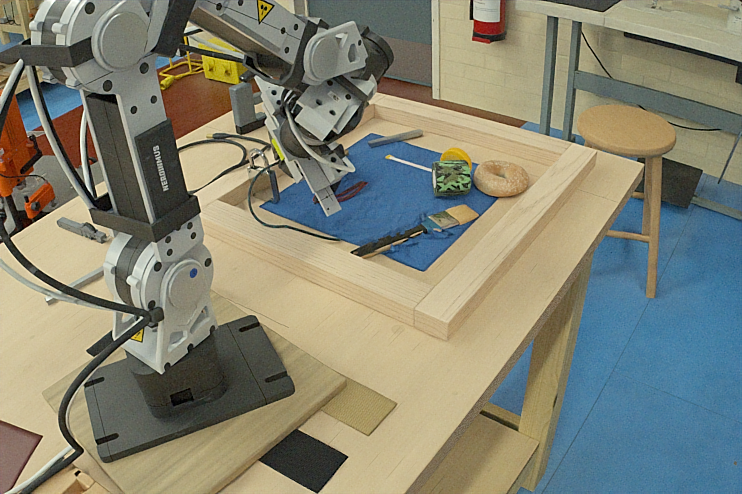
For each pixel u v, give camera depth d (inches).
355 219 36.64
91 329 30.35
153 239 20.54
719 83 94.76
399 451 24.11
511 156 41.88
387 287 30.04
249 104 45.58
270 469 23.68
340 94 27.16
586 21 82.09
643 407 65.88
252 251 34.33
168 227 20.84
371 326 29.74
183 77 151.74
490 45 118.01
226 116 49.31
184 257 22.37
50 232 37.64
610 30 102.09
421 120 44.96
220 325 28.71
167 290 21.79
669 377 68.91
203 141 45.47
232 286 32.54
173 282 21.75
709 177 103.44
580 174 37.99
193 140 46.30
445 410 25.59
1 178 88.45
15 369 28.21
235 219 35.28
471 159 41.75
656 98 96.83
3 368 28.27
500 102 123.51
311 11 144.32
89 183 22.46
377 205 37.68
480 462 53.05
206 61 142.70
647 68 101.60
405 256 33.72
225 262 34.18
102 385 25.96
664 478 58.39
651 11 82.68
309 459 23.81
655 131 72.91
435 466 24.44
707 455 59.85
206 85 145.92
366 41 27.54
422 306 28.87
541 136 41.49
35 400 26.63
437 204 37.55
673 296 79.80
